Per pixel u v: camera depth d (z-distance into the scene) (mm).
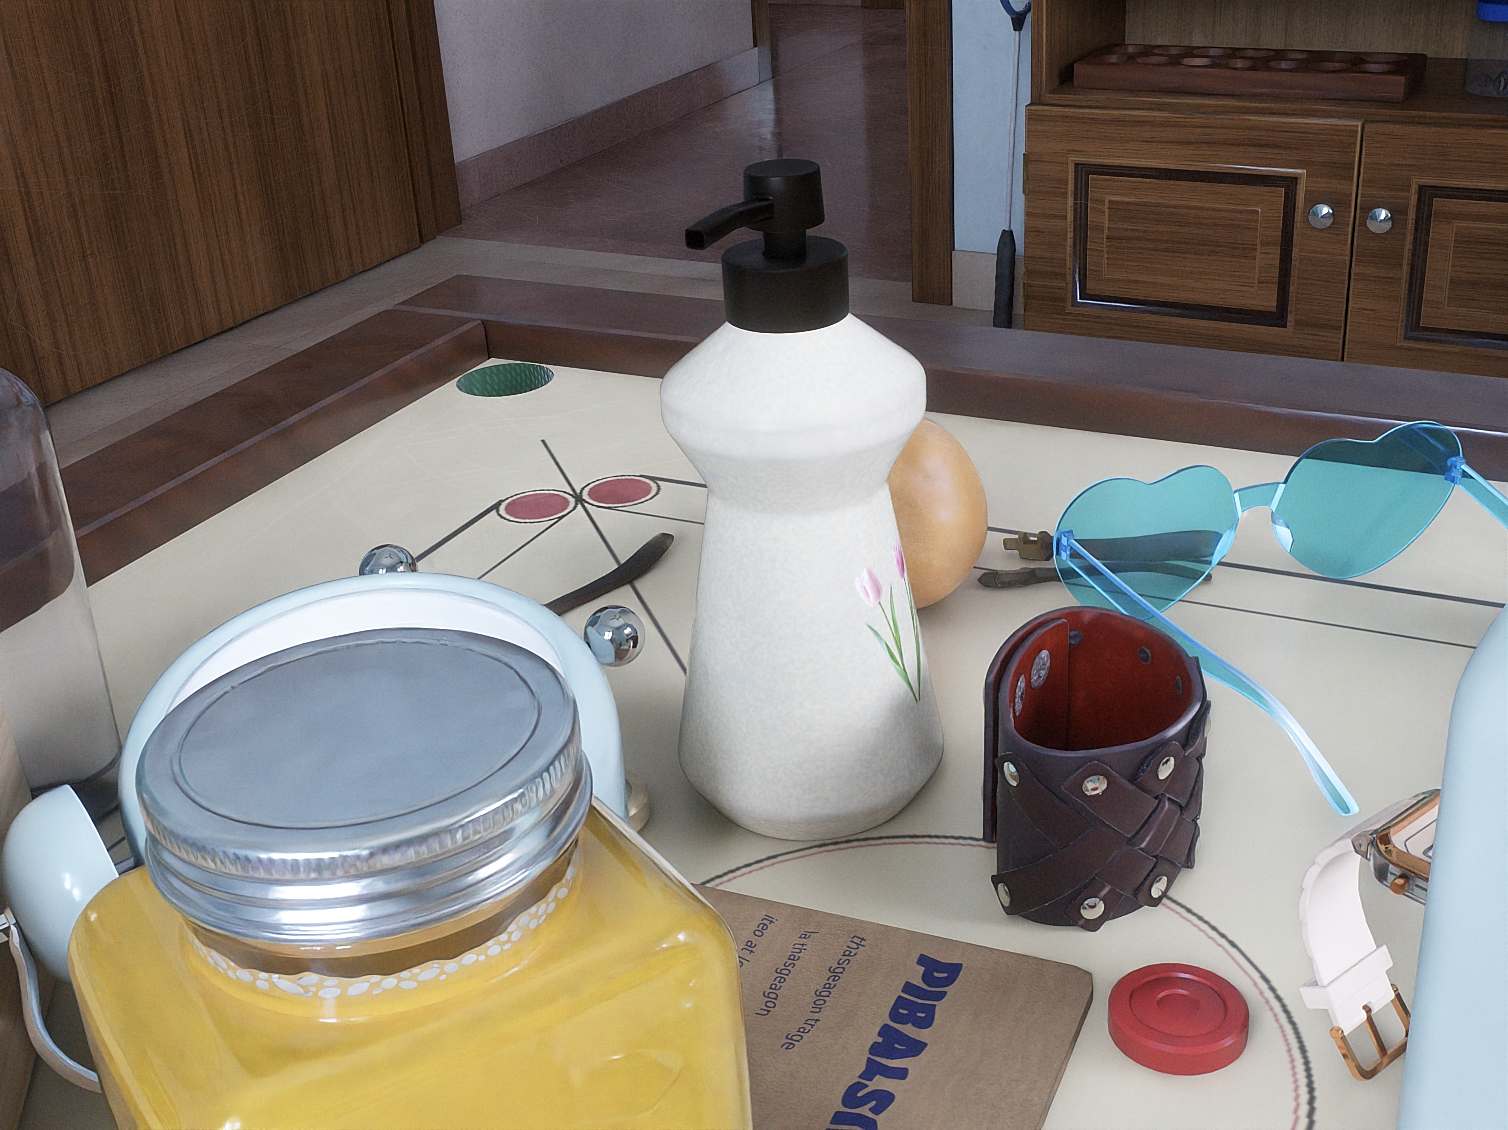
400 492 720
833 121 3853
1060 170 2158
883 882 468
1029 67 2479
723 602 466
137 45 2512
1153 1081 396
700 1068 231
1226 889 456
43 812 388
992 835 480
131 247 2563
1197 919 446
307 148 2832
